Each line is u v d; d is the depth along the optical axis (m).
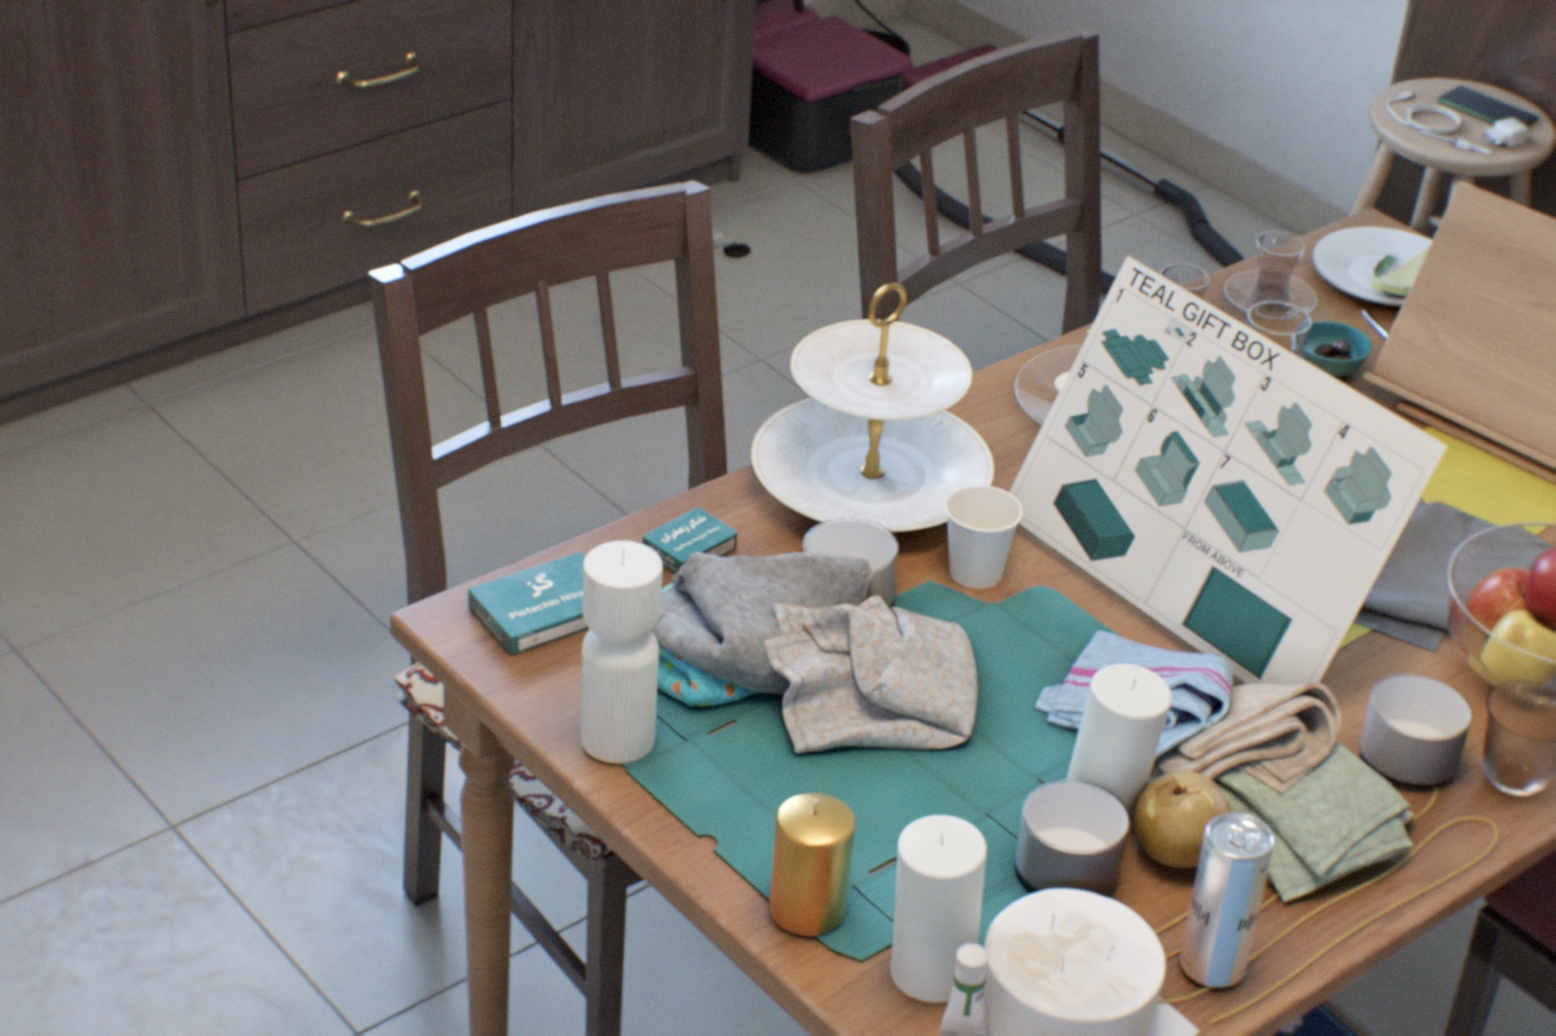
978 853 2.170
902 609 2.624
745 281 4.658
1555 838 2.473
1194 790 2.357
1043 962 2.191
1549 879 2.840
